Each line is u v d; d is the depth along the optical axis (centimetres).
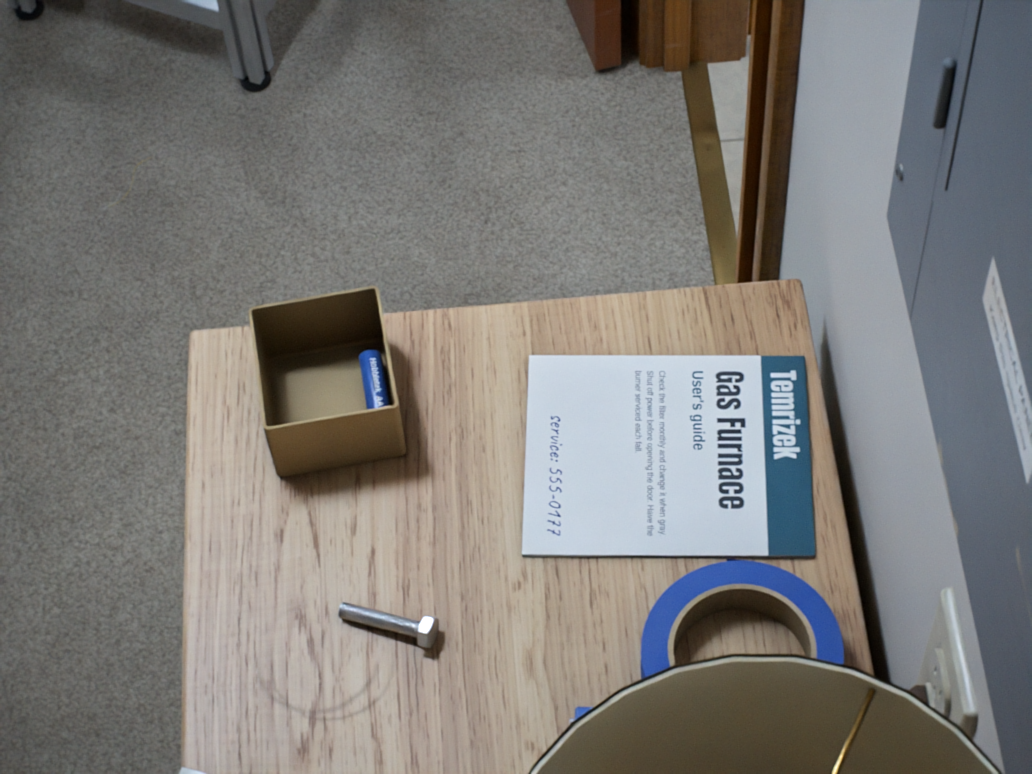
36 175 254.7
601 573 117.4
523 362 125.9
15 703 213.6
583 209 247.4
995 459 84.1
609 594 116.6
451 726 112.5
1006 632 84.9
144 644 217.0
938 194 90.8
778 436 121.7
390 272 243.4
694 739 71.6
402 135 255.4
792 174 139.3
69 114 260.2
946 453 94.3
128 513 226.3
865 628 115.0
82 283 244.7
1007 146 77.5
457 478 121.4
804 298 127.8
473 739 112.0
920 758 67.1
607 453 121.6
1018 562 81.4
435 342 127.0
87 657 216.4
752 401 123.2
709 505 119.3
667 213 246.4
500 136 254.5
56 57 266.1
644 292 128.5
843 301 122.6
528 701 113.1
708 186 247.9
